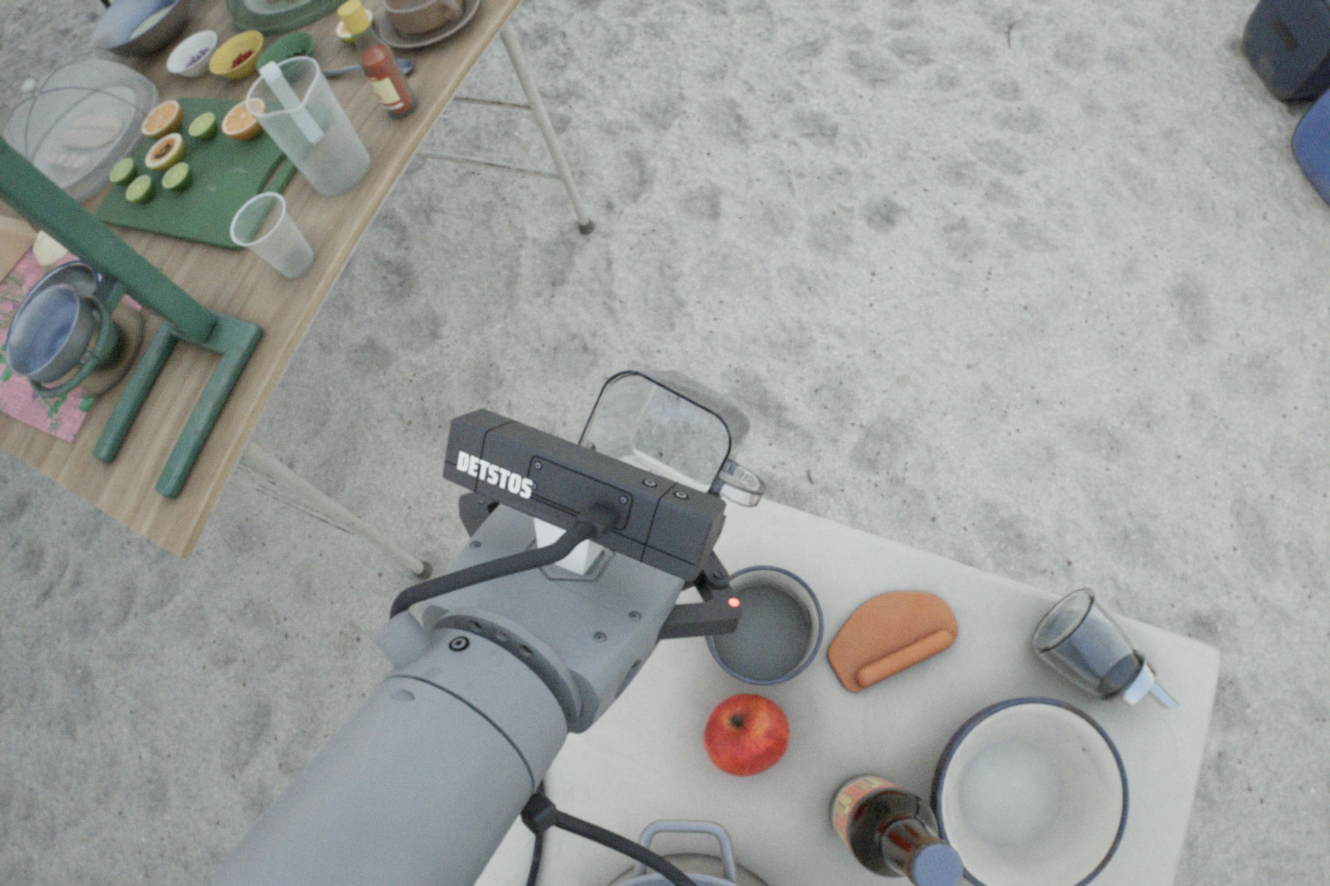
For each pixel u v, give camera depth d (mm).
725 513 629
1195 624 1190
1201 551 1233
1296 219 1445
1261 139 1536
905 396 1424
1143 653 503
